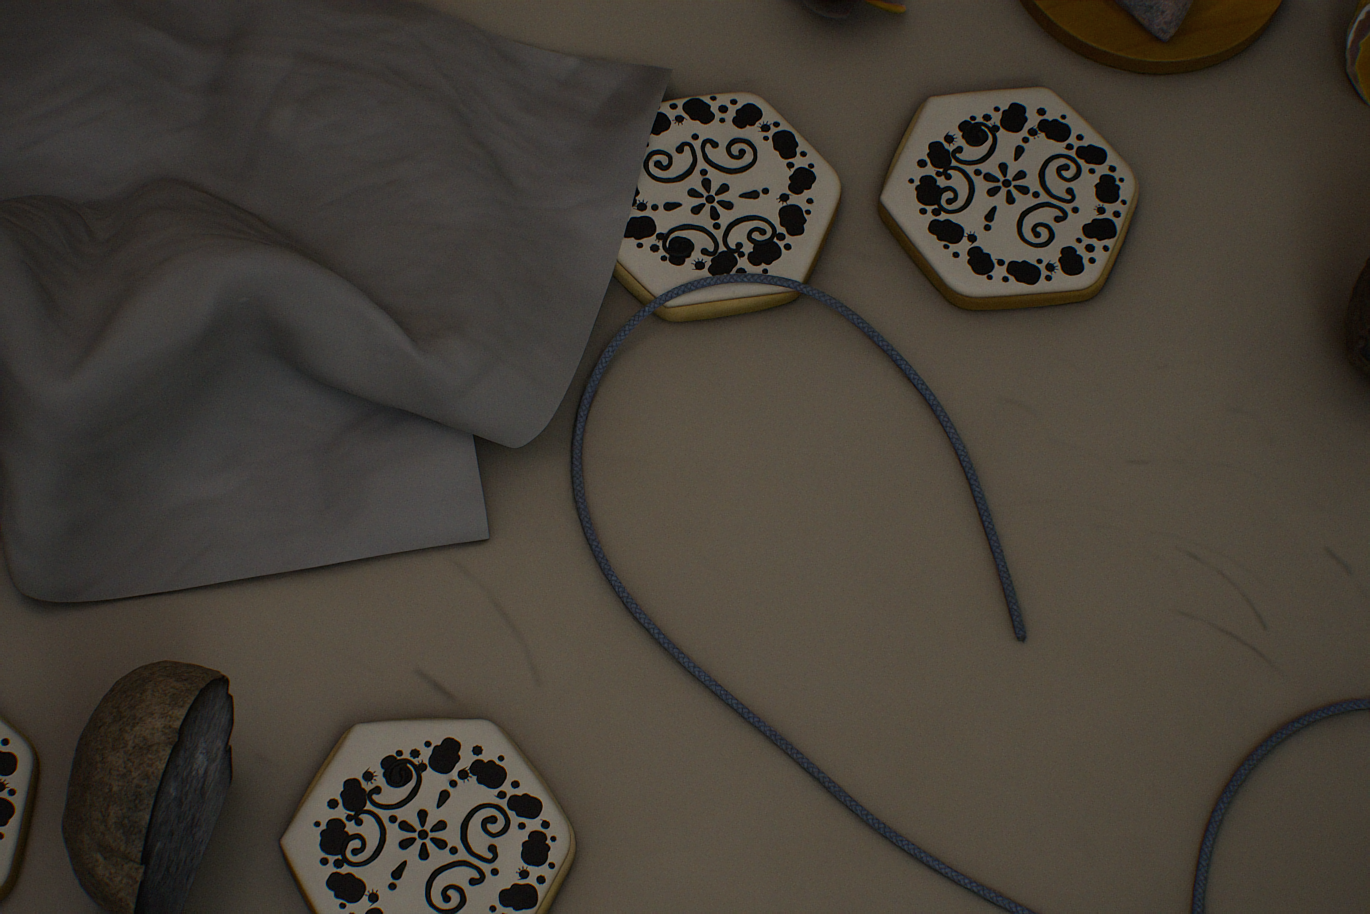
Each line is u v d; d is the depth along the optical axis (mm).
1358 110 1137
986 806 1018
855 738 1025
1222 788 1025
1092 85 1135
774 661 1034
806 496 1060
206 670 939
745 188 1095
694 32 1134
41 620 1025
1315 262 1109
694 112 1107
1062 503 1064
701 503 1057
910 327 1089
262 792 1005
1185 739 1031
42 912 984
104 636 1024
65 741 1009
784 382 1077
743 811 1012
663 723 1023
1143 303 1098
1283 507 1069
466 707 1022
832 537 1054
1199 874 1009
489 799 997
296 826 990
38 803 999
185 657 1023
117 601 1030
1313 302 1103
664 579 1044
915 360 1084
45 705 1013
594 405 1070
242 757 1010
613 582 1039
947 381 1081
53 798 1000
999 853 1011
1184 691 1038
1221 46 1133
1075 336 1091
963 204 1097
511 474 1057
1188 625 1048
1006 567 1049
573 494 1055
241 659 1024
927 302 1094
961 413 1076
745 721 1025
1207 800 1023
